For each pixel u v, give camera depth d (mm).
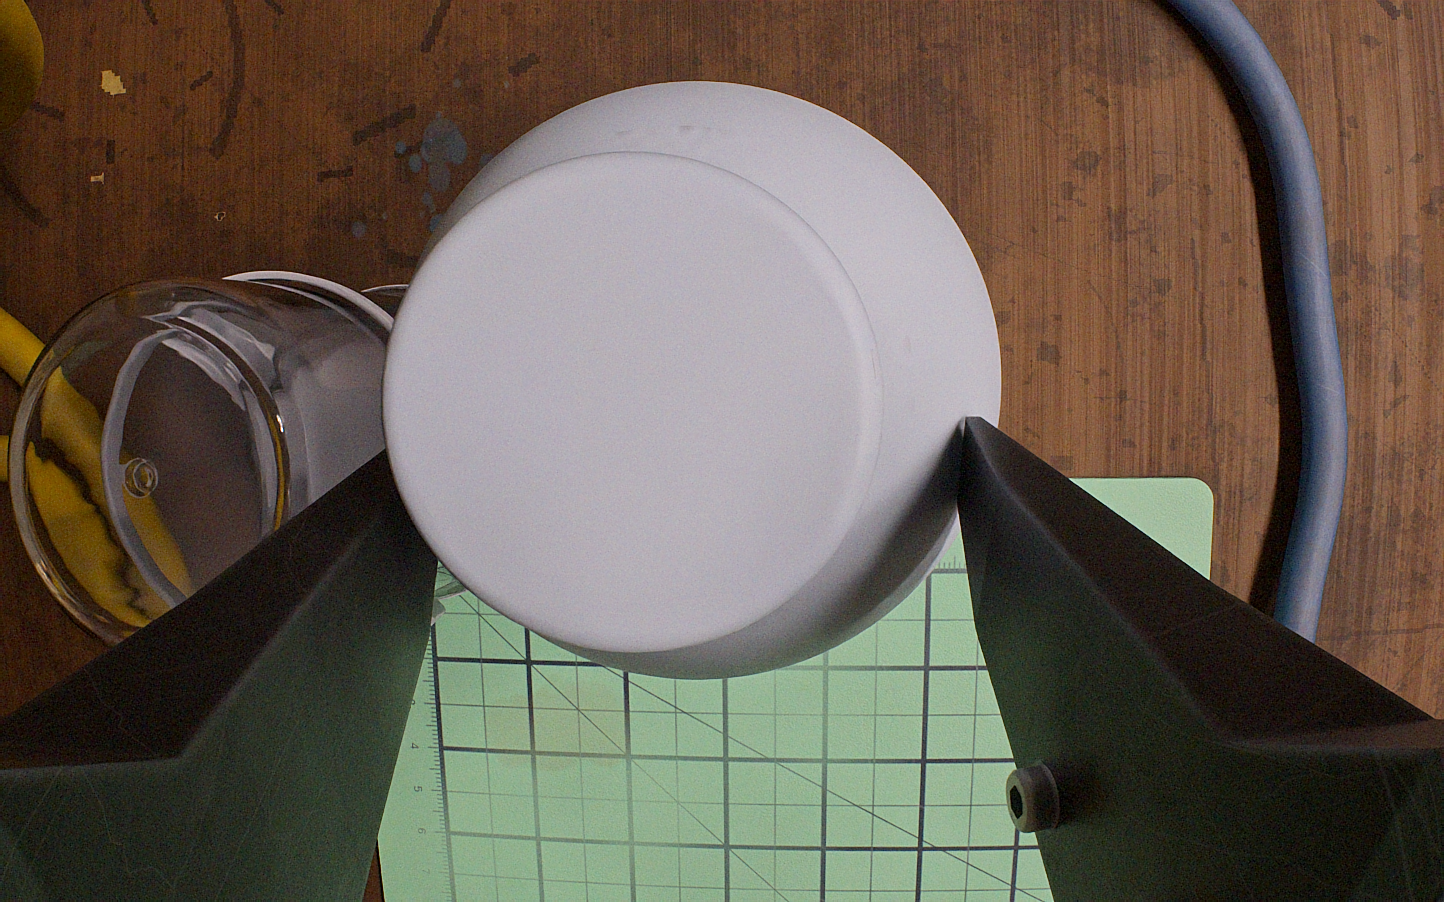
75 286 325
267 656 85
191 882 74
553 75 305
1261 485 299
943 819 314
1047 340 300
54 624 337
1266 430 297
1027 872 313
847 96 298
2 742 73
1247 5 285
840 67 298
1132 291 297
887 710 312
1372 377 292
